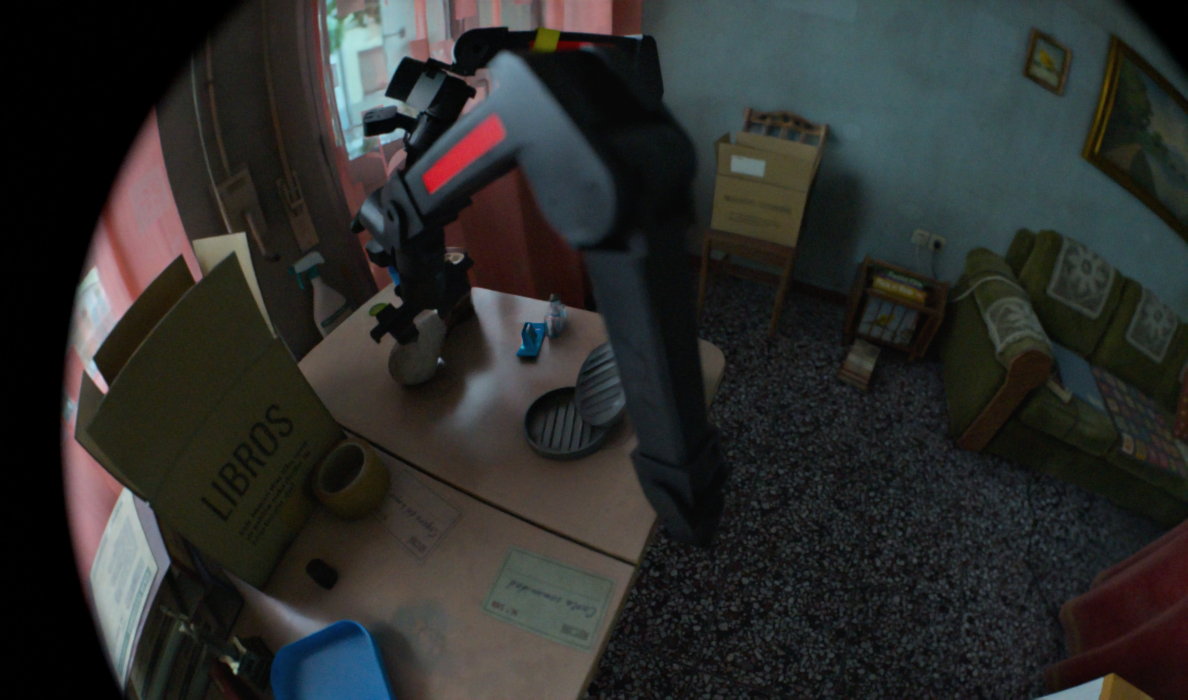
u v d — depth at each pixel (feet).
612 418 1.658
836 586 3.857
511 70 0.485
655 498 1.242
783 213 4.832
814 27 3.825
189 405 0.730
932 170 4.774
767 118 4.979
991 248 5.194
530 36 1.188
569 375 2.026
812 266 6.754
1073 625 3.115
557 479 1.643
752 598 3.762
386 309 1.446
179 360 0.645
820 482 4.644
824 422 5.234
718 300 6.840
